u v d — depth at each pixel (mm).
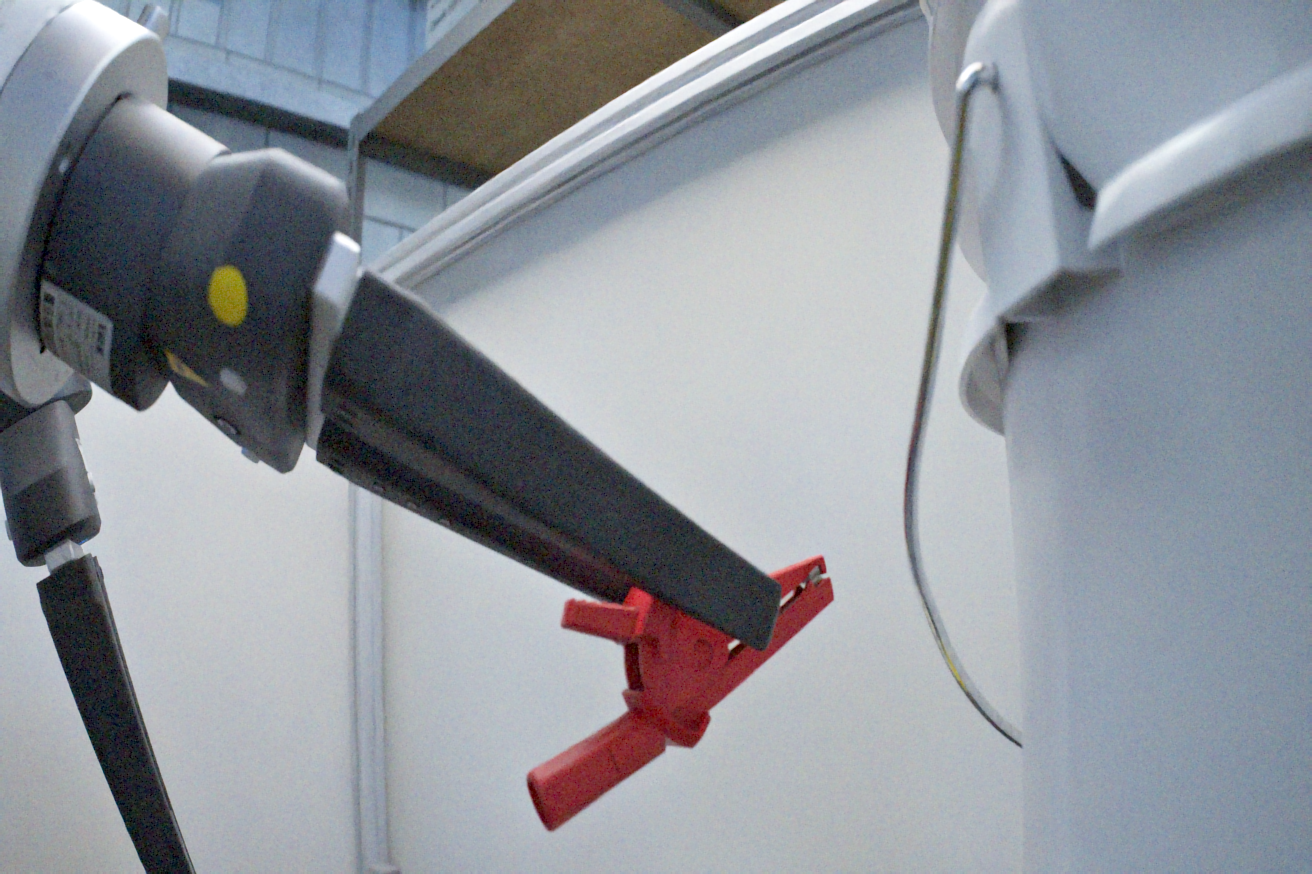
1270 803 91
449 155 1596
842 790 548
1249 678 98
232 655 897
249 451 223
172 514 866
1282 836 88
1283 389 93
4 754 701
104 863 762
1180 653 113
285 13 3683
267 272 145
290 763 929
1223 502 104
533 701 787
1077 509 145
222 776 871
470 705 859
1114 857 127
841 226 579
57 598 228
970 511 497
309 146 3523
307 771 942
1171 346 115
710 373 659
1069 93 122
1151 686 120
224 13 3483
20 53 151
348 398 170
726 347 649
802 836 568
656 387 700
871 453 553
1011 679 468
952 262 160
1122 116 113
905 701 520
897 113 548
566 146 758
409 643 951
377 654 989
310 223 148
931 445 520
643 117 686
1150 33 108
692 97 648
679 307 687
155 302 161
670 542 205
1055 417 153
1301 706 88
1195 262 108
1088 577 141
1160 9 106
